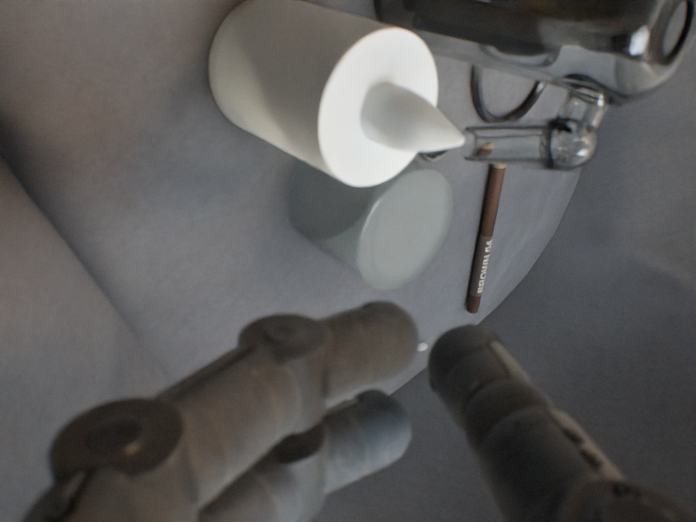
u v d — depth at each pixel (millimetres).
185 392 85
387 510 335
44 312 172
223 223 213
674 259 404
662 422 376
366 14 212
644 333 410
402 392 383
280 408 92
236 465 84
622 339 412
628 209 410
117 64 166
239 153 203
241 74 167
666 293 408
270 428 89
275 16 164
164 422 78
